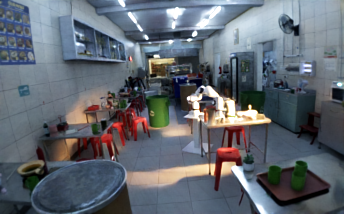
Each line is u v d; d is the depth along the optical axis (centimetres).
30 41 230.1
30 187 118.4
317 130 313.2
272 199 103.1
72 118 337.0
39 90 247.5
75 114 349.8
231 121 250.6
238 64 607.0
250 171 134.1
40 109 247.2
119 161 314.3
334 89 272.8
